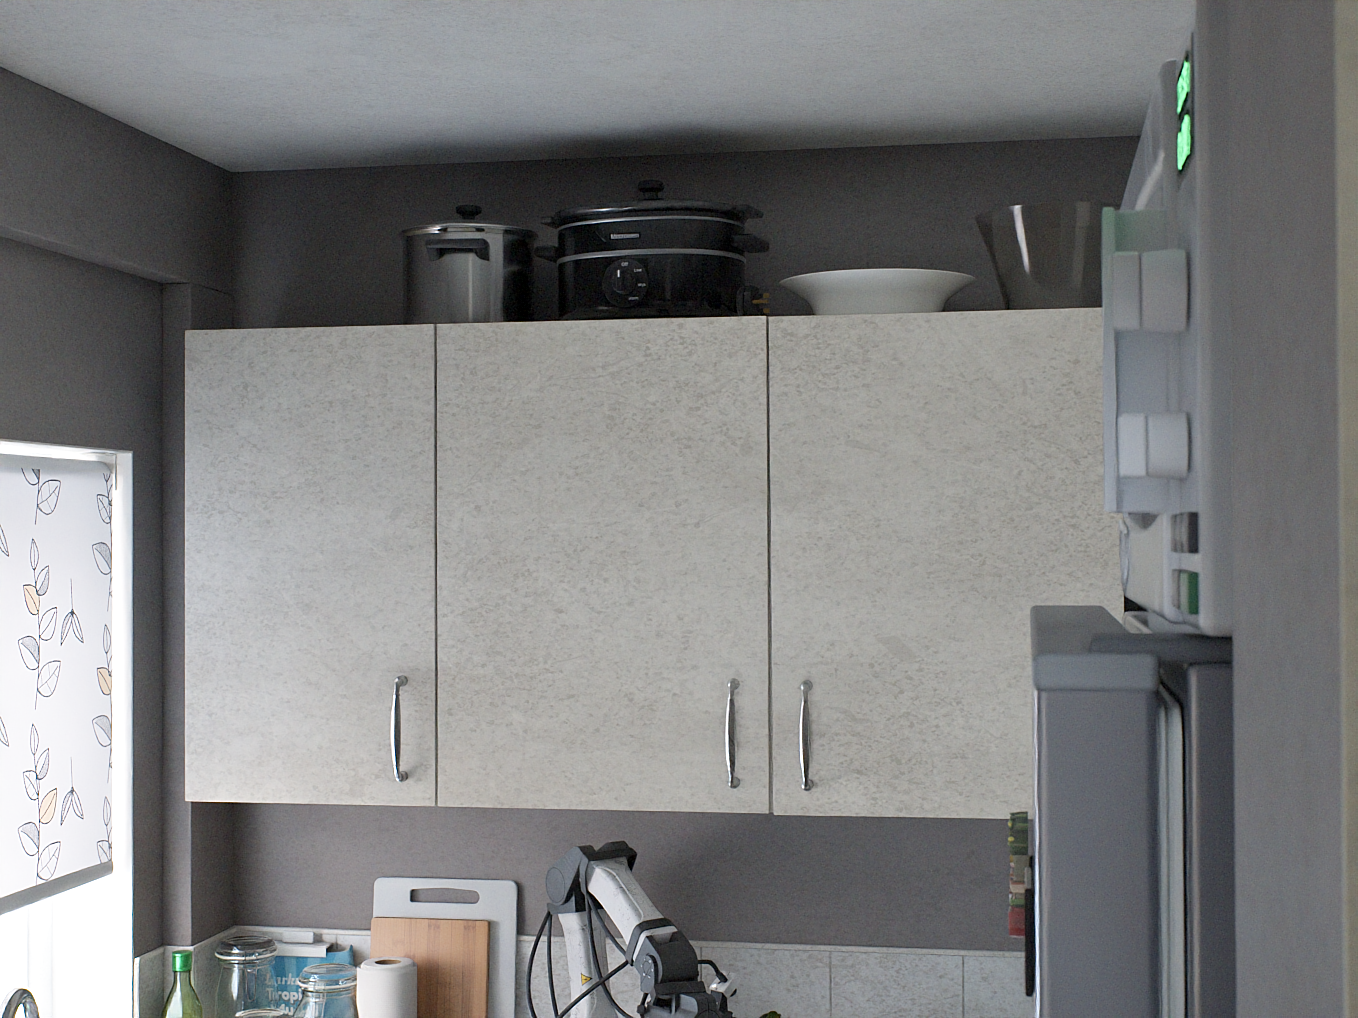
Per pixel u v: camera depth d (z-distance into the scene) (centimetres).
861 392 276.9
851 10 229.1
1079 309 271.6
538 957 316.2
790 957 308.8
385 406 289.5
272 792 291.8
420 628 288.0
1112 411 82.0
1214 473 72.1
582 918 299.8
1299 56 48.1
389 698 288.8
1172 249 77.0
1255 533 58.0
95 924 301.5
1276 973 53.8
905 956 305.6
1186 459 76.0
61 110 269.9
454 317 293.1
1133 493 82.8
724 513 280.2
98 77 260.6
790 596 278.3
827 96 273.9
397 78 262.0
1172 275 75.8
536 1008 316.2
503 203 319.8
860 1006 306.8
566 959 315.4
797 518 278.3
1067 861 79.4
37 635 278.0
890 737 275.5
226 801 293.1
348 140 302.7
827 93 272.1
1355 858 41.8
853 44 245.0
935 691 274.4
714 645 280.1
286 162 320.2
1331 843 43.9
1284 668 51.7
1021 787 272.1
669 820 313.4
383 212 323.5
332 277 324.9
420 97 273.4
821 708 277.3
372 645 289.3
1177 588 77.9
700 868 312.4
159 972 307.9
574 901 299.0
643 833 314.2
